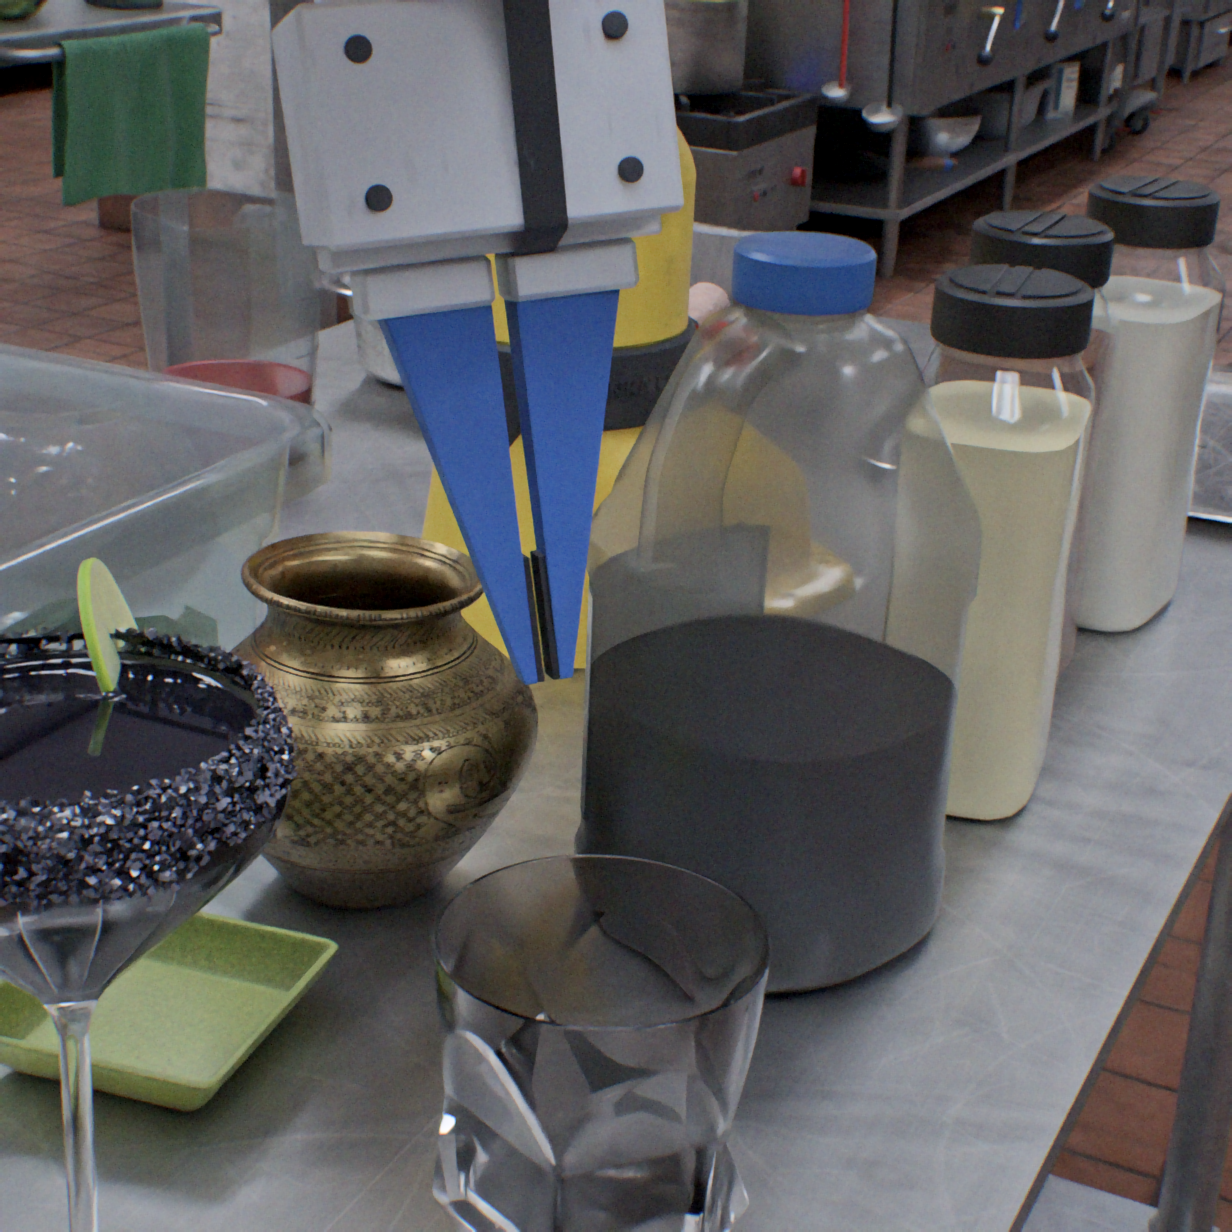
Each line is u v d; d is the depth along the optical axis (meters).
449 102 0.478
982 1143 0.625
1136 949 0.731
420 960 0.705
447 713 0.693
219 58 5.532
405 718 0.686
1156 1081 2.248
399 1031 0.666
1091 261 0.859
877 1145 0.621
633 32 0.485
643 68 0.487
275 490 1.141
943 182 6.033
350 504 1.125
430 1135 0.617
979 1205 0.598
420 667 0.695
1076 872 0.781
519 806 0.811
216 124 5.604
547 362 0.514
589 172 0.488
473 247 0.502
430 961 0.705
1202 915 2.578
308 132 0.478
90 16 2.948
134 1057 0.638
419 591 0.744
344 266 0.495
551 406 0.517
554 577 0.526
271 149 5.551
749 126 5.141
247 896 0.740
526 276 0.507
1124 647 0.984
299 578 0.734
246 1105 0.627
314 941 0.676
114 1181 0.593
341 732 0.681
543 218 0.487
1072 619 0.939
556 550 0.524
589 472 0.522
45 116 7.479
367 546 0.747
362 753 0.679
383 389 1.329
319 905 0.736
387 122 0.475
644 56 0.487
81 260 5.506
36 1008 0.654
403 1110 0.628
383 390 1.327
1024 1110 0.641
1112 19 6.829
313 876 0.714
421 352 0.506
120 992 0.671
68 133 2.786
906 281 5.690
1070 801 0.834
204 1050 0.643
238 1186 0.593
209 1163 0.602
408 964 0.703
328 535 0.745
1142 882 0.776
